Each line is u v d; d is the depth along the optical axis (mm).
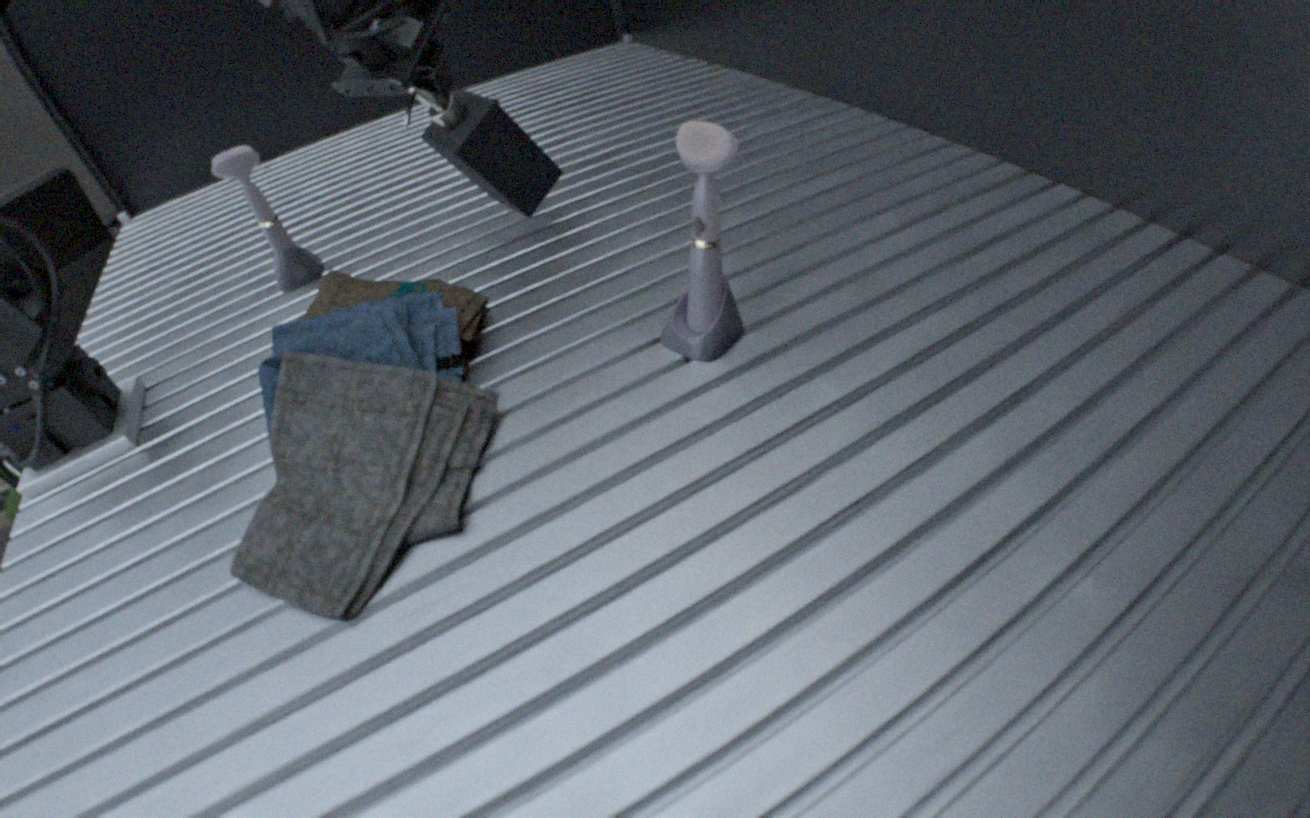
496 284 650
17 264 454
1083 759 270
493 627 367
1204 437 394
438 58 489
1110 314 496
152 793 308
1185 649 298
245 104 1057
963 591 345
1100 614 320
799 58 940
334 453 443
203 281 780
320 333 506
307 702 352
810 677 323
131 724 339
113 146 975
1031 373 459
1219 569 325
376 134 1113
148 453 527
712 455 442
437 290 556
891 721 301
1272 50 433
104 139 961
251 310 690
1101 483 380
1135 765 264
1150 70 524
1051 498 379
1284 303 497
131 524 464
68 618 402
